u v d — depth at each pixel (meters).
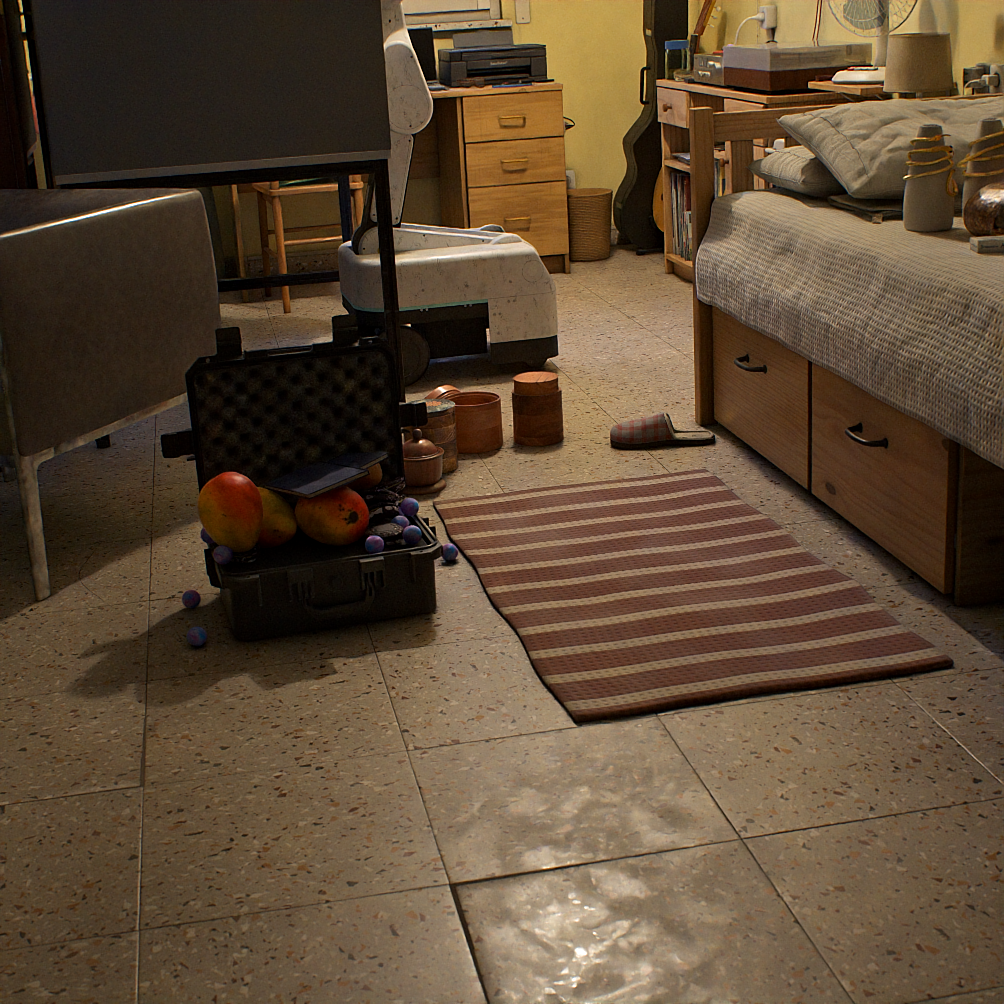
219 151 4.068
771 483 3.636
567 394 4.525
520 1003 1.831
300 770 2.417
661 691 2.591
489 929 1.979
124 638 2.962
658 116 6.074
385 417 3.192
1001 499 2.831
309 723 2.572
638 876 2.077
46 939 2.010
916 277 2.862
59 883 2.139
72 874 2.159
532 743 2.460
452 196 6.455
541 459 3.924
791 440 3.571
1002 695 2.524
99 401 3.258
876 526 3.154
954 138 3.438
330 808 2.299
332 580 2.907
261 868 2.149
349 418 3.168
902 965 1.857
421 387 4.703
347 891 2.082
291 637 2.922
